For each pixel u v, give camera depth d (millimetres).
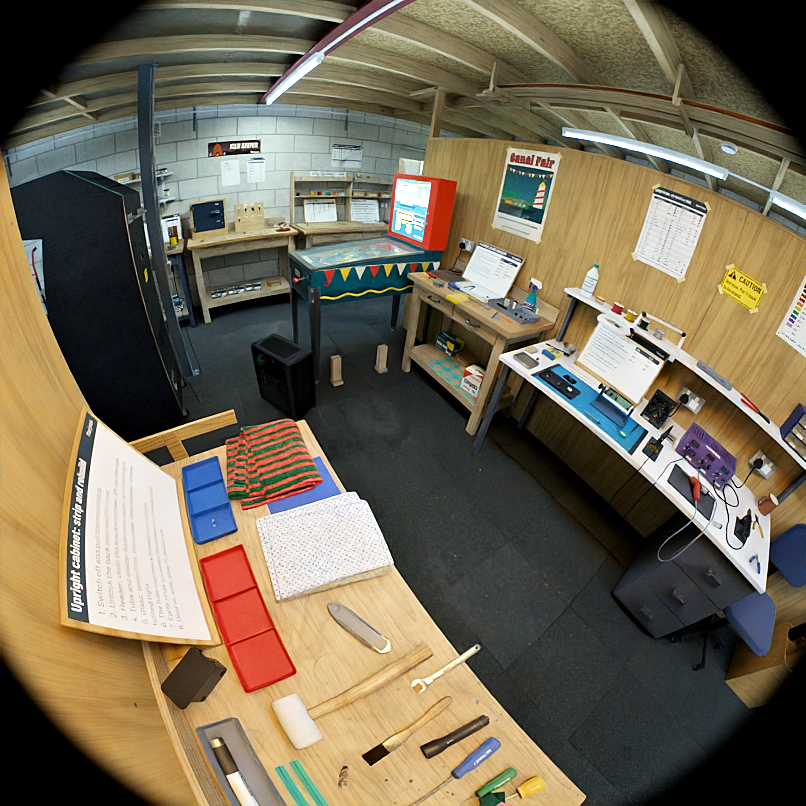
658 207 1055
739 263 815
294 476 730
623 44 615
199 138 2143
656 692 827
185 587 455
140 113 965
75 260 928
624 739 677
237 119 2227
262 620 483
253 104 2197
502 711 389
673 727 647
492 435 2217
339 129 2885
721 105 624
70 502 296
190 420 1944
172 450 733
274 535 619
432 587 1345
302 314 3360
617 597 1232
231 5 514
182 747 225
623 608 1237
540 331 1900
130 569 349
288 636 473
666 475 1009
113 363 1351
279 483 711
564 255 1624
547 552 1525
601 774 567
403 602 561
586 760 640
